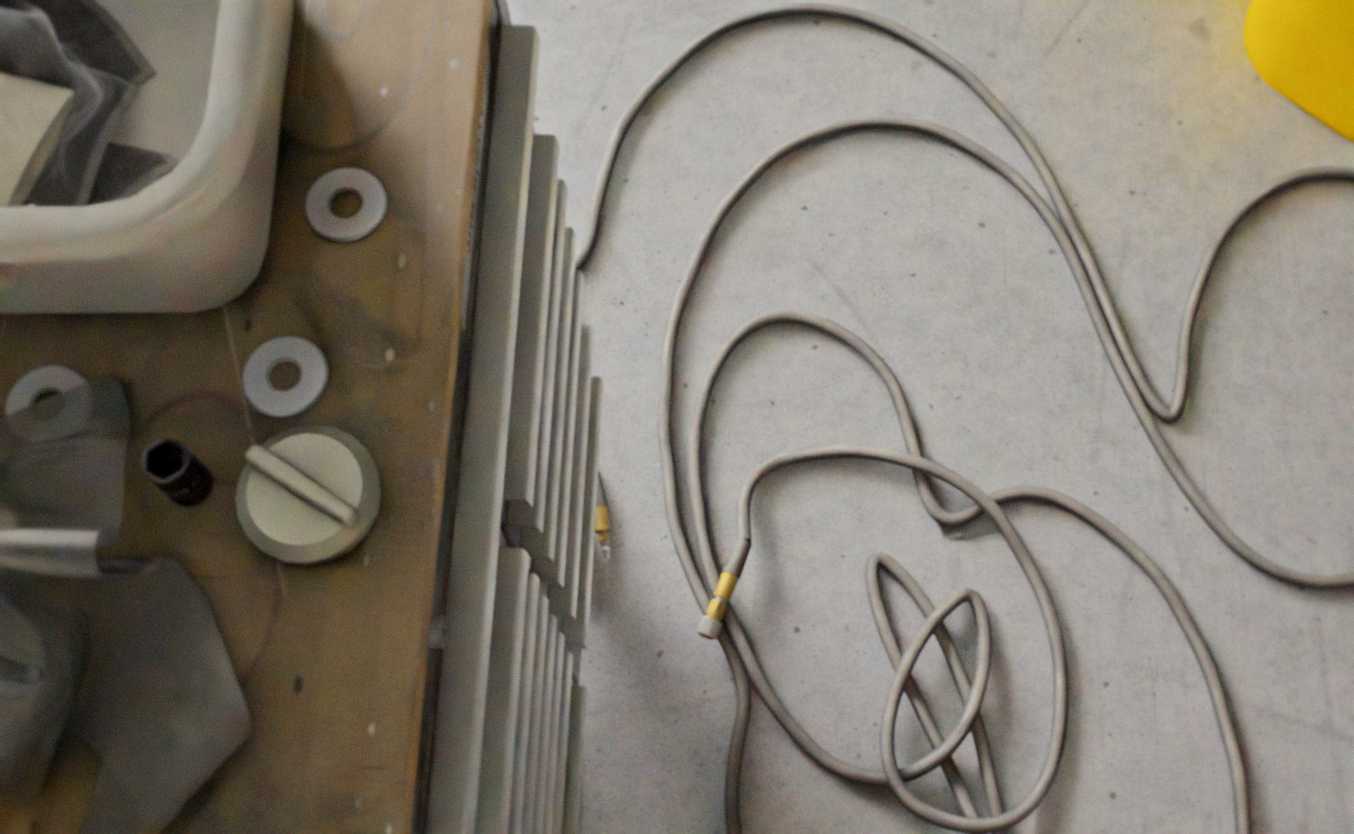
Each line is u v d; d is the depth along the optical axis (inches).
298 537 27.49
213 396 29.78
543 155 40.77
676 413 73.25
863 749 67.42
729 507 71.52
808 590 70.03
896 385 72.83
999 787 66.72
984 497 70.07
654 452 72.57
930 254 75.98
